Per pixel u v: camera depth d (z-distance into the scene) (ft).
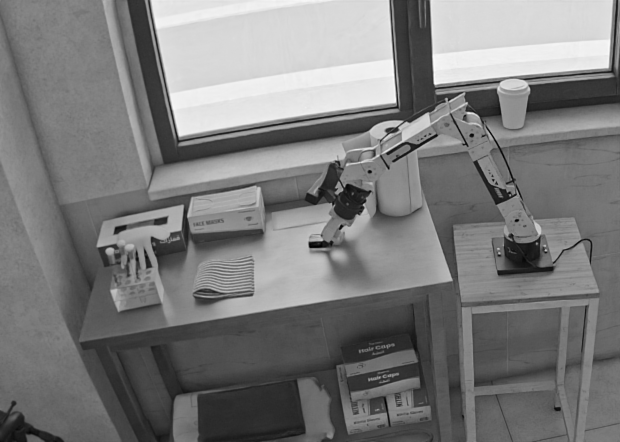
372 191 5.757
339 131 6.812
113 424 6.659
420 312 7.556
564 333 7.637
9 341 5.764
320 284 5.686
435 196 7.051
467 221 7.316
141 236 5.827
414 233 6.209
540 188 7.290
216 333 5.578
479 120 5.556
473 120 5.487
